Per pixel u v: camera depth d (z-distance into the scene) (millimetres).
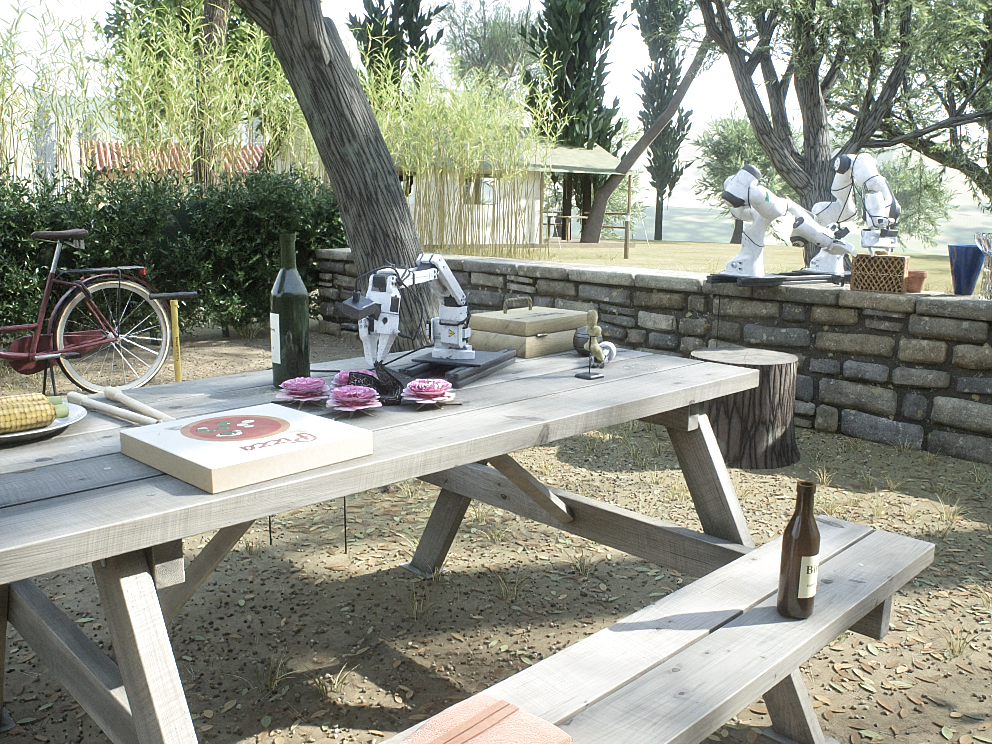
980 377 3846
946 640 2245
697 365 2026
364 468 1222
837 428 4363
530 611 2404
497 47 41832
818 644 1384
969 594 2517
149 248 6406
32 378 5244
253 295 7198
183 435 1224
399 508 3212
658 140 36148
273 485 1124
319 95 3753
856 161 4423
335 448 1217
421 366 1805
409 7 25669
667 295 4958
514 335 2098
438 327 1885
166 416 1401
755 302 4586
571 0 25159
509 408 1571
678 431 1927
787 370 3761
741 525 1861
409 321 4044
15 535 935
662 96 35806
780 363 3747
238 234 7138
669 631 1376
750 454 3768
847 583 1556
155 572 1055
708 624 1400
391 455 1267
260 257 7128
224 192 6840
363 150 3831
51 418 1368
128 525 991
